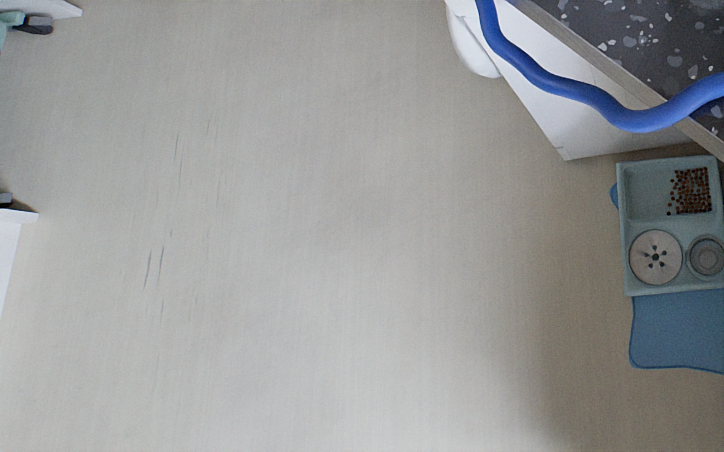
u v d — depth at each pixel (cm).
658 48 36.7
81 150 129.2
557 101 89.1
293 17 139.1
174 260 121.3
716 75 33.9
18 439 111.0
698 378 113.0
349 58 135.6
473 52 82.7
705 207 121.3
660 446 109.4
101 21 139.4
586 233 122.1
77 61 136.1
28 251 122.3
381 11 139.4
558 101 89.1
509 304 117.8
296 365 114.6
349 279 119.7
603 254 120.7
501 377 113.5
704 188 122.6
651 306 117.2
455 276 119.7
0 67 135.9
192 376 114.1
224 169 127.4
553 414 111.3
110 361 115.2
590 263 120.2
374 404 112.2
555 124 99.9
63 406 112.8
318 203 124.8
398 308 117.8
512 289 118.7
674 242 117.7
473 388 112.9
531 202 124.3
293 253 121.5
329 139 129.3
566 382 113.1
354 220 123.6
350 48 136.4
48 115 131.9
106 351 115.8
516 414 111.4
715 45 36.7
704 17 37.3
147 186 126.3
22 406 112.9
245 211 124.4
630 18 37.4
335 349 115.5
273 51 136.3
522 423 110.9
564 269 119.8
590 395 112.3
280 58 135.8
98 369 114.7
